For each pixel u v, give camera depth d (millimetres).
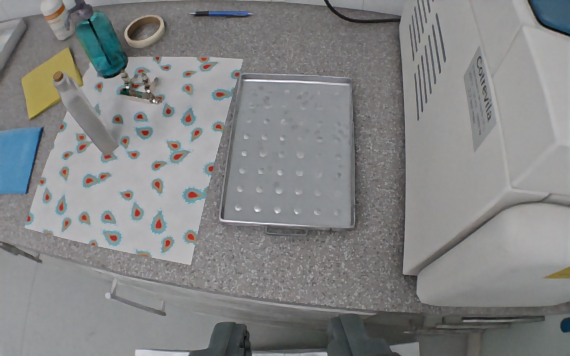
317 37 745
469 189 325
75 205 607
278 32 753
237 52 733
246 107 673
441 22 435
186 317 1391
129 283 713
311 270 556
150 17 772
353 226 561
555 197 245
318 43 737
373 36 745
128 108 686
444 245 383
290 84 691
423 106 517
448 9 404
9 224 595
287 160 627
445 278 373
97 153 648
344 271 554
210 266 562
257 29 759
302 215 588
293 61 718
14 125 690
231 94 689
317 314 668
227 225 588
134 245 577
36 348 1316
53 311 1391
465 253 330
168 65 726
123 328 1370
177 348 1340
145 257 569
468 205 323
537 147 208
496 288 332
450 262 366
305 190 605
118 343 1344
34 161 649
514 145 242
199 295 651
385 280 545
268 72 708
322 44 736
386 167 621
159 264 565
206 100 685
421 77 536
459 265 340
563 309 500
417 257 468
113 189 618
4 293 1415
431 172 454
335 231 579
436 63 458
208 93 692
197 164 632
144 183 621
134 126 669
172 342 1350
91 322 1377
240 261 565
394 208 591
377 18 769
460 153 358
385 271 551
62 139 665
